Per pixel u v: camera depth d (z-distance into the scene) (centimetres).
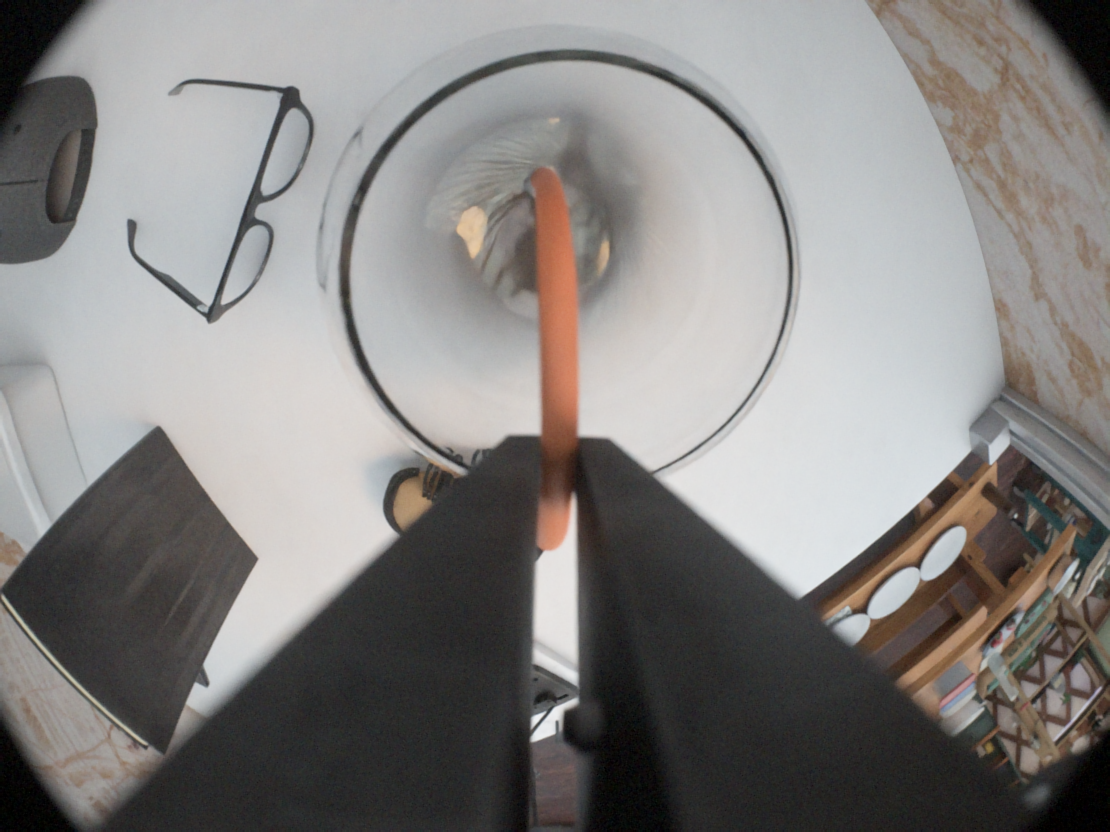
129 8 11.9
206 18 15.5
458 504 5.2
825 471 35.2
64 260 20.8
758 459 33.9
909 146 23.2
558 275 8.1
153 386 27.2
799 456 34.2
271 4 16.4
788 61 20.9
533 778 32.3
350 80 20.3
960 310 29.3
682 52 20.9
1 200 10.3
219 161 21.1
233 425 29.4
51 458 24.3
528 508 5.1
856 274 27.7
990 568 191.9
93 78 14.1
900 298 28.7
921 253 27.0
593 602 5.2
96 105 15.6
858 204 25.4
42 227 16.0
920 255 27.1
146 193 20.7
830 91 21.7
